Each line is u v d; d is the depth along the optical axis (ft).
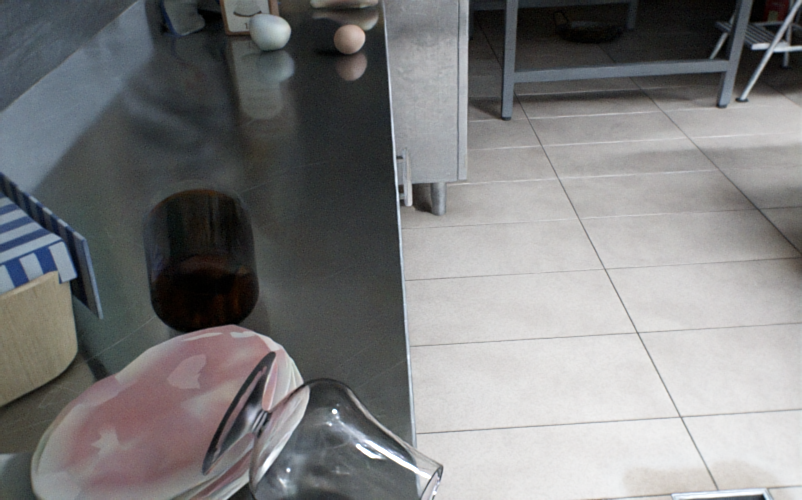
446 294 6.692
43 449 1.274
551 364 5.805
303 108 2.975
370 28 4.027
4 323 1.405
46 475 1.227
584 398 5.461
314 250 2.006
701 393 5.461
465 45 6.814
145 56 3.713
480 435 5.178
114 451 1.272
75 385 1.561
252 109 2.986
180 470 1.225
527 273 6.957
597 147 9.406
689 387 5.522
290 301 1.801
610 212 7.910
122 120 2.932
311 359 1.607
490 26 14.747
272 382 1.381
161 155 2.612
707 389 5.496
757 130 9.692
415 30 6.704
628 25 13.951
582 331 6.152
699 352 5.865
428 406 5.448
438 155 7.441
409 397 1.491
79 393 1.539
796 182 8.359
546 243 7.403
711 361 5.766
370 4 4.409
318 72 3.379
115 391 1.393
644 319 6.263
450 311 6.464
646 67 9.983
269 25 3.584
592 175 8.708
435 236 7.605
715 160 8.942
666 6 15.632
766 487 4.707
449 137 7.333
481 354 5.942
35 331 1.467
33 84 3.352
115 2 4.447
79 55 3.774
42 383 1.549
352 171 2.437
